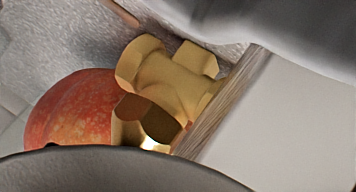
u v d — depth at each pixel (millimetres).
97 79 562
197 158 176
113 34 576
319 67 159
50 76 789
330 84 187
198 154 177
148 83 489
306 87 186
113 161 82
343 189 181
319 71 161
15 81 903
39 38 700
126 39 568
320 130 183
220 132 178
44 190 83
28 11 653
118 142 470
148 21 515
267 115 182
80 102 550
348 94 187
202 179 83
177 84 482
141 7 502
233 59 483
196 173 83
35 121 576
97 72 580
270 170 178
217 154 177
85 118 539
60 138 547
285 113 183
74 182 82
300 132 182
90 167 82
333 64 157
